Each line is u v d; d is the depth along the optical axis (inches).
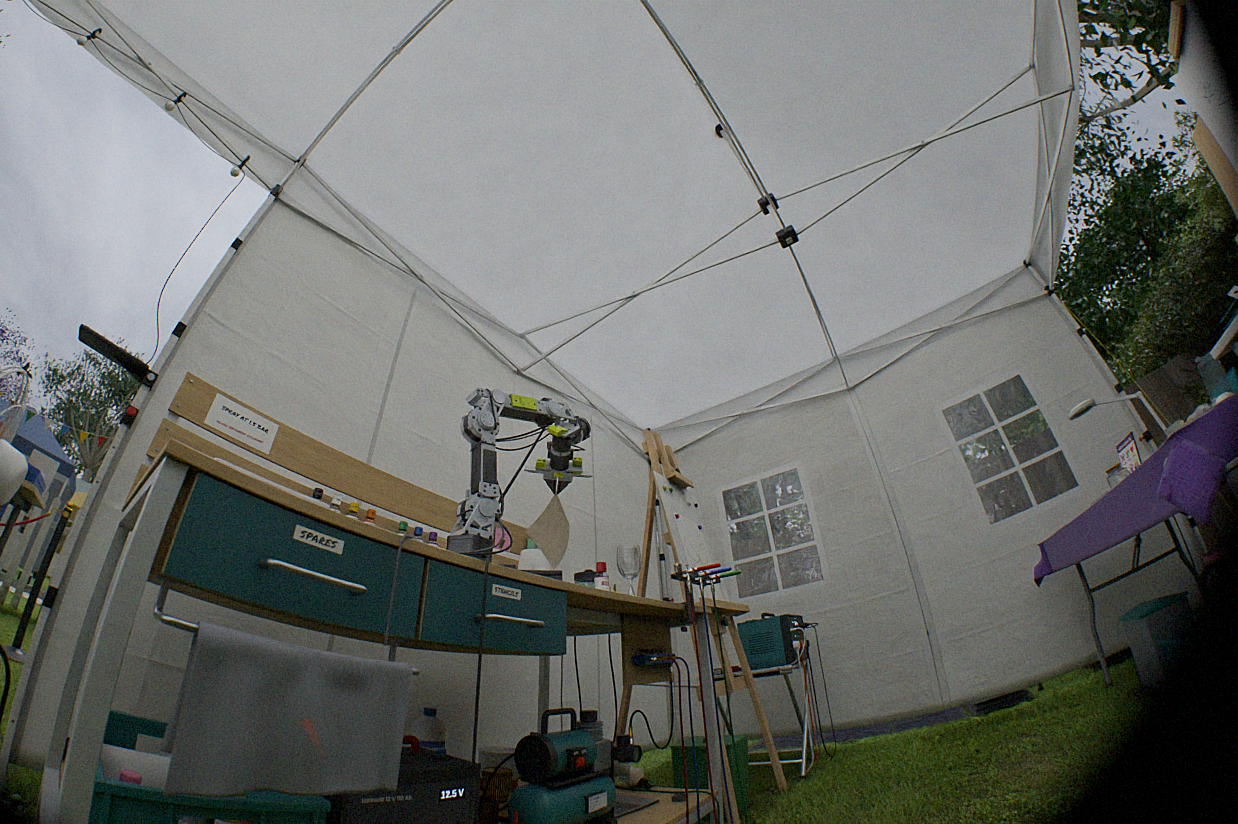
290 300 60.62
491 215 87.37
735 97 86.51
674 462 85.01
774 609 85.91
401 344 74.91
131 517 23.47
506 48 69.99
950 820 20.85
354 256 74.30
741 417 120.25
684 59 53.82
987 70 54.11
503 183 84.19
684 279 111.20
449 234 87.52
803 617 80.62
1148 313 79.46
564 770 26.98
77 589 26.21
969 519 67.63
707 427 126.00
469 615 24.37
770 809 38.01
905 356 95.39
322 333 63.00
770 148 93.07
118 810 8.42
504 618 24.53
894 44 59.60
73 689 18.43
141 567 13.08
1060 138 48.90
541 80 75.16
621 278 104.83
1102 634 37.53
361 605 19.74
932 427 82.79
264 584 16.63
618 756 31.30
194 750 9.91
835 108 76.56
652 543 111.81
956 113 63.62
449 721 48.73
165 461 15.79
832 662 70.92
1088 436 55.86
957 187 75.95
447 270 92.14
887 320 100.73
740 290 109.10
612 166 89.93
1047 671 41.67
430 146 76.21
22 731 15.97
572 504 92.71
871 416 94.66
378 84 67.62
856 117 75.73
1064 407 62.12
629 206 96.16
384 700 16.61
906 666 60.91
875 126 75.08
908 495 79.46
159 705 26.56
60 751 15.05
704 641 46.00
